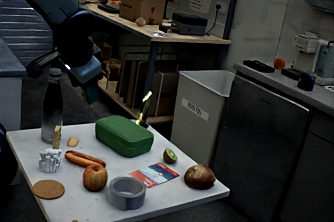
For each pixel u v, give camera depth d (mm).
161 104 3207
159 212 1094
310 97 1880
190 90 2767
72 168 1215
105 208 1050
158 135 1563
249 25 2989
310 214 1954
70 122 3254
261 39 2898
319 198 1904
